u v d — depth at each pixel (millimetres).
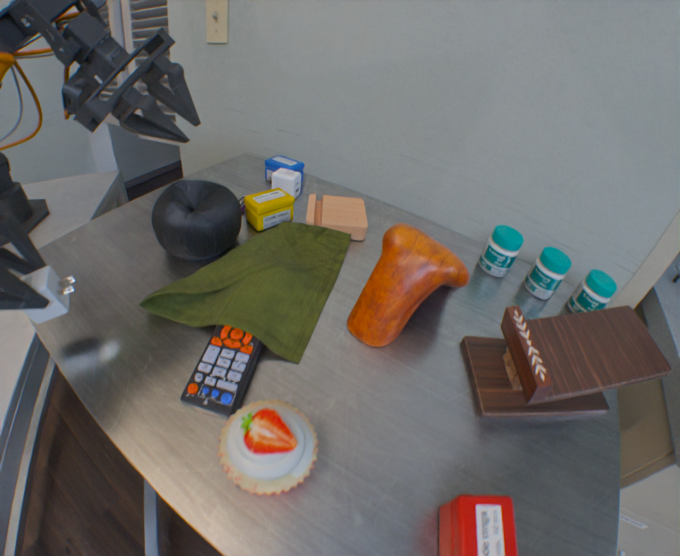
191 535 754
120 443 213
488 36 347
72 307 308
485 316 365
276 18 491
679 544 257
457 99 420
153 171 2128
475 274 426
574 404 265
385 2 390
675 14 201
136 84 867
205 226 351
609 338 260
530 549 174
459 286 313
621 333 260
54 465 807
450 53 388
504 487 214
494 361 303
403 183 547
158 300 328
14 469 266
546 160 393
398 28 404
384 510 201
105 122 1242
